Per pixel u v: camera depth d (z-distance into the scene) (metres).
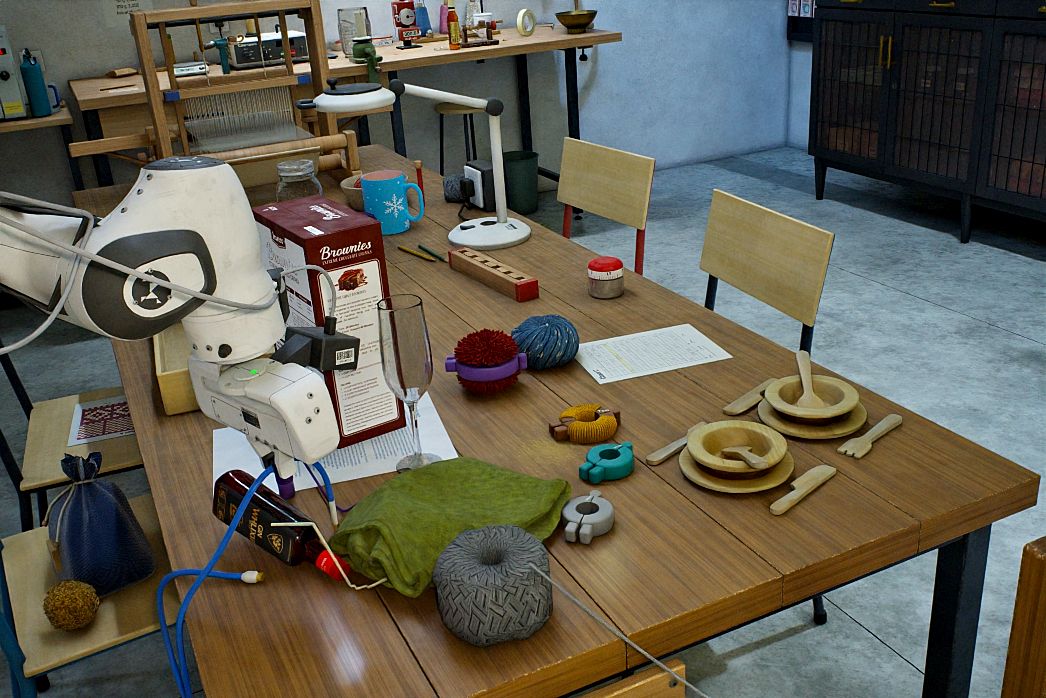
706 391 1.374
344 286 1.224
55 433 2.053
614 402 1.362
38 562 1.620
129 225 0.813
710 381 1.402
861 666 1.913
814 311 1.764
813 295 1.761
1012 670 0.850
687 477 1.154
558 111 5.307
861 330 3.394
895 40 4.179
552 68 5.212
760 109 5.867
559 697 0.958
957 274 3.825
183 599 1.018
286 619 0.976
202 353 0.907
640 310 1.670
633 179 2.395
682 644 0.957
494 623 0.896
